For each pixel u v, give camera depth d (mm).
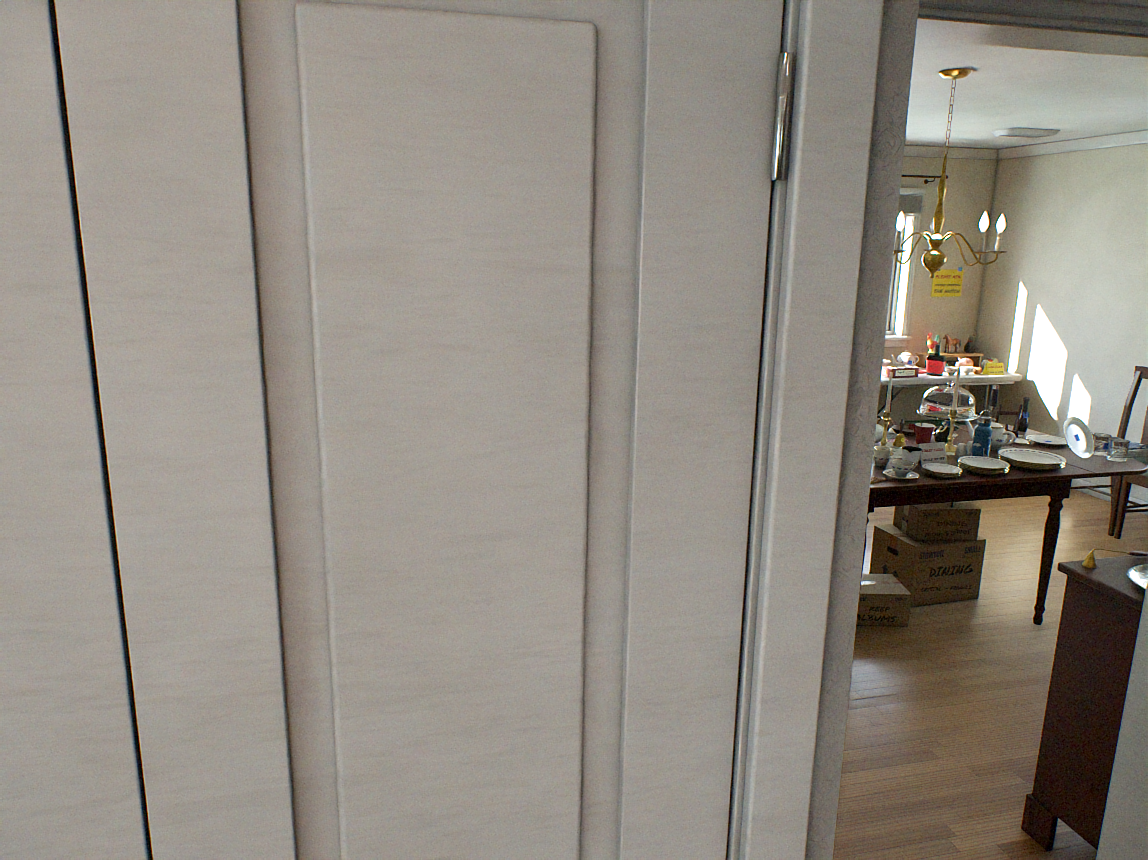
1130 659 2147
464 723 687
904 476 3502
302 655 648
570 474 660
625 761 729
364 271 588
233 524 603
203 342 571
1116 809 1904
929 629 3814
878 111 648
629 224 633
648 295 639
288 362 597
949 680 3374
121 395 566
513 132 591
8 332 541
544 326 628
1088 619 2268
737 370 671
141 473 580
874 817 2568
